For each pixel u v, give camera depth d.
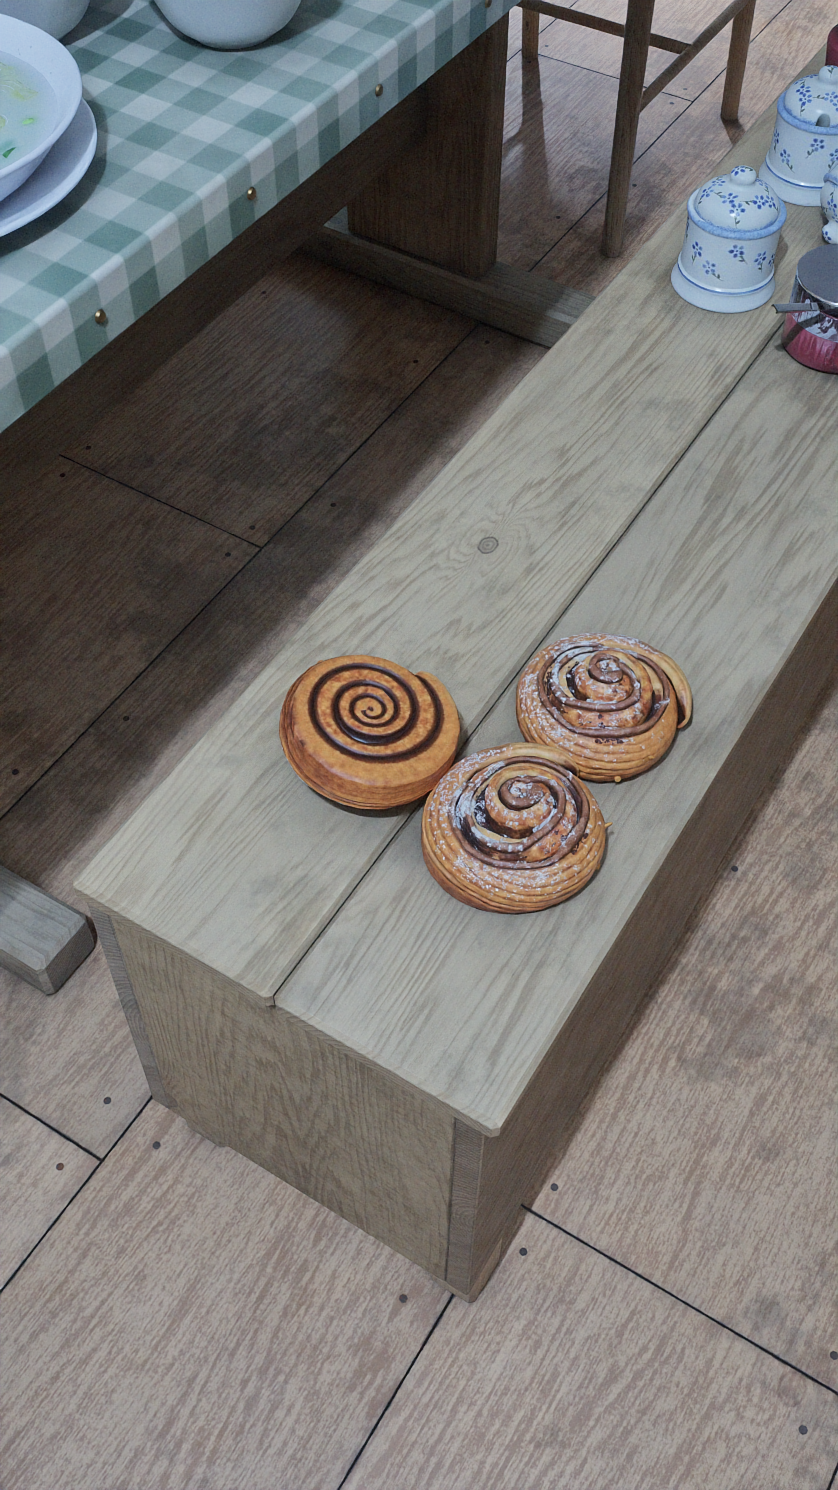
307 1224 1.256
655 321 1.303
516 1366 1.186
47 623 1.681
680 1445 1.150
